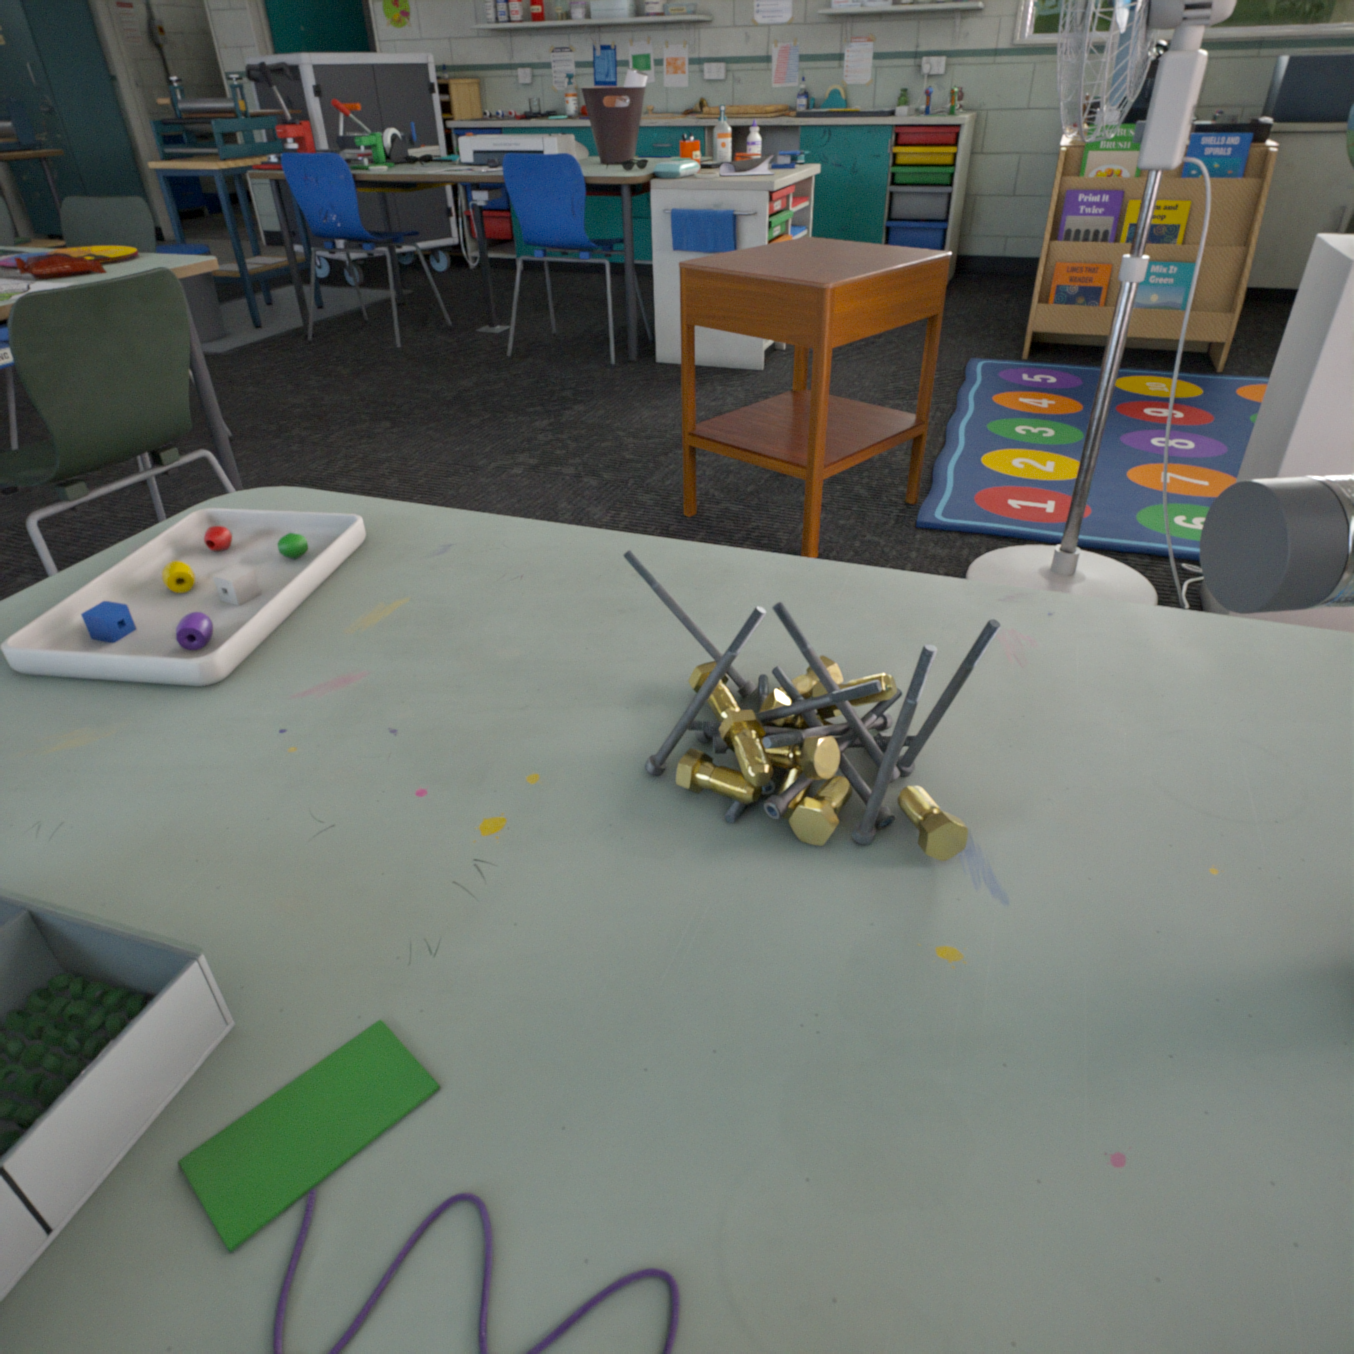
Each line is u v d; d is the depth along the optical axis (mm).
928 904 388
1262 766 460
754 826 430
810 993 352
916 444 2382
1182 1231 277
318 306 4765
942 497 2476
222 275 4324
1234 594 231
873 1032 337
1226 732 484
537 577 651
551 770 468
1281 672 530
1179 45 1484
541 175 3378
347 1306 265
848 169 4698
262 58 4834
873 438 2230
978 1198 287
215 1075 328
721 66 5097
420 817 440
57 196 5282
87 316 1526
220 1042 339
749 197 3306
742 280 1995
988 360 3634
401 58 4925
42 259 1991
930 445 2851
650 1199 288
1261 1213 281
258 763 478
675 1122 309
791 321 1950
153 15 7999
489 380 3571
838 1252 274
